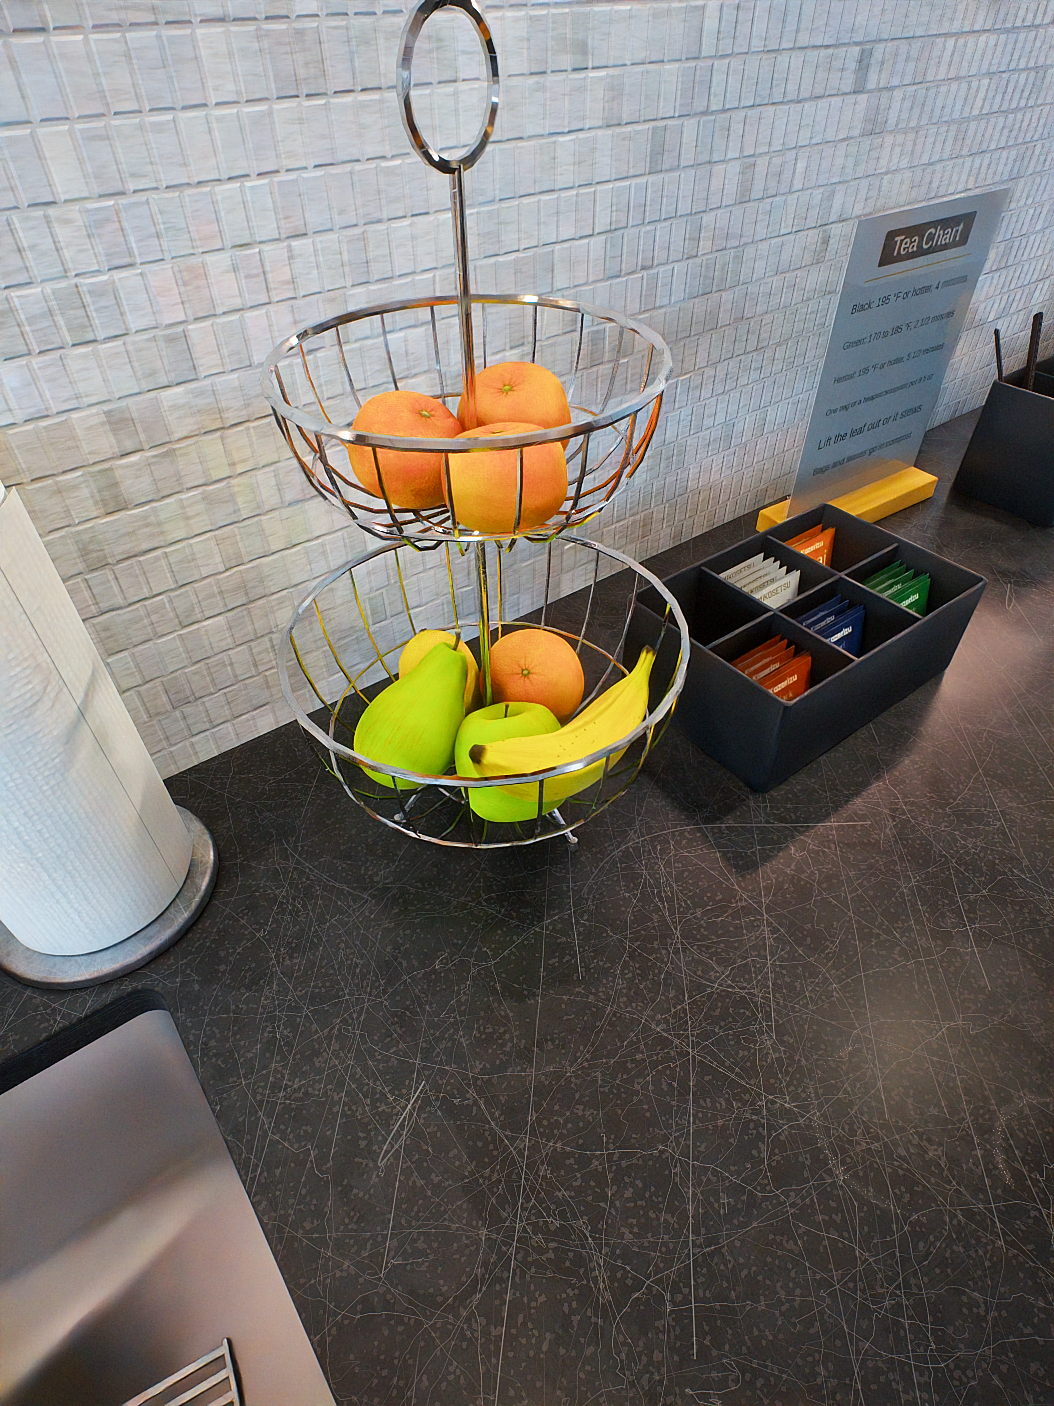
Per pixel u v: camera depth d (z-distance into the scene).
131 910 0.494
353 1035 0.467
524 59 0.483
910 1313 0.367
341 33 0.420
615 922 0.519
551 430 0.309
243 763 0.630
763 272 0.707
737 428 0.808
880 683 0.613
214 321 0.460
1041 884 0.535
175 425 0.479
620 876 0.545
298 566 0.586
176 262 0.433
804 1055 0.454
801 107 0.630
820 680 0.606
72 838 0.437
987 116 0.772
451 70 0.462
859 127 0.679
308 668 0.646
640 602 0.638
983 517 0.886
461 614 0.718
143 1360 0.539
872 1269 0.379
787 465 0.901
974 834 0.566
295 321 0.488
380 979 0.493
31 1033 0.471
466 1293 0.375
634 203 0.586
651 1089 0.442
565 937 0.512
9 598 0.360
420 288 0.524
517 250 0.551
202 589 0.550
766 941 0.507
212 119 0.407
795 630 0.605
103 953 0.497
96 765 0.433
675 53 0.540
